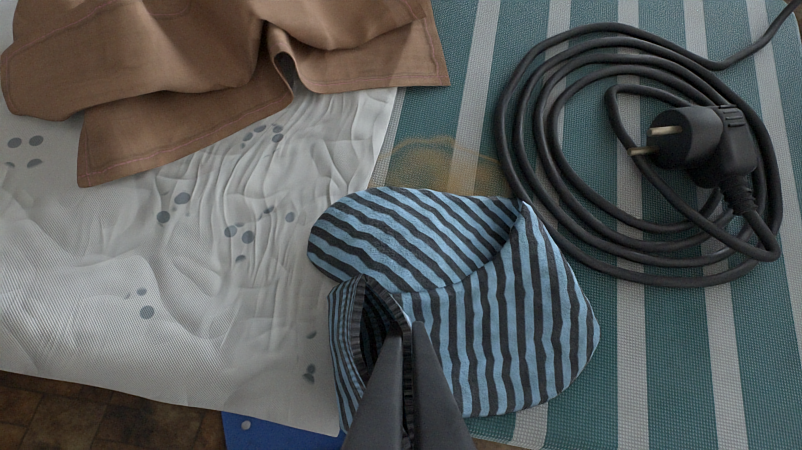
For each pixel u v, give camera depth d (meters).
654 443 0.199
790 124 0.280
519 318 0.200
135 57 0.197
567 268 0.203
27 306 0.180
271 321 0.194
